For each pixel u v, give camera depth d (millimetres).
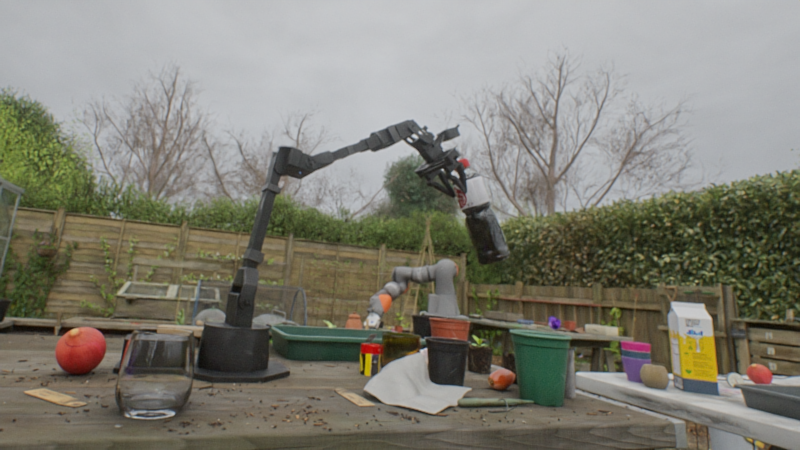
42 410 521
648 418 720
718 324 4875
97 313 7095
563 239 8709
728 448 2905
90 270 7176
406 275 3771
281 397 667
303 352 1007
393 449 548
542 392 752
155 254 7541
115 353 912
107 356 874
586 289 6553
